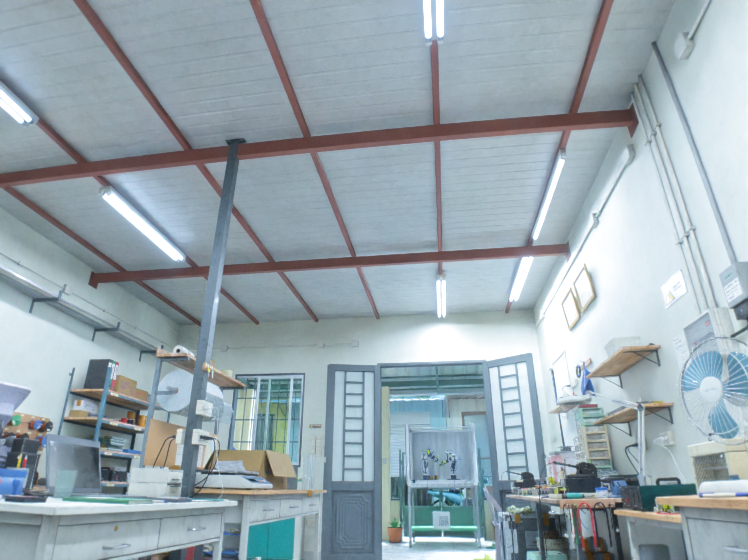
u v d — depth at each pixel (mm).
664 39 2375
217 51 2552
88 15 2278
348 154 3367
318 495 3665
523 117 2947
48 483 1732
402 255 4676
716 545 1030
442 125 3011
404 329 6374
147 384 6003
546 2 2273
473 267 5065
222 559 5377
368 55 2584
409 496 7007
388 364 6188
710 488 1098
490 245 4609
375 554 5243
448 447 8025
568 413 4553
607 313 3508
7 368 3959
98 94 2820
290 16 2360
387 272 5190
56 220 4167
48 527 1182
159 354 2745
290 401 6214
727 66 1877
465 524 7607
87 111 2949
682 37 2129
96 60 2589
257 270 4846
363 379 6061
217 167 3500
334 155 3377
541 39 2470
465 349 6143
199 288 5623
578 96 2782
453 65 2641
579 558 2305
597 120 2859
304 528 5530
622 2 2253
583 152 3317
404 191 3784
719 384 1157
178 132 3108
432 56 2538
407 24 2402
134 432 5522
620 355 2816
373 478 5603
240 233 4410
